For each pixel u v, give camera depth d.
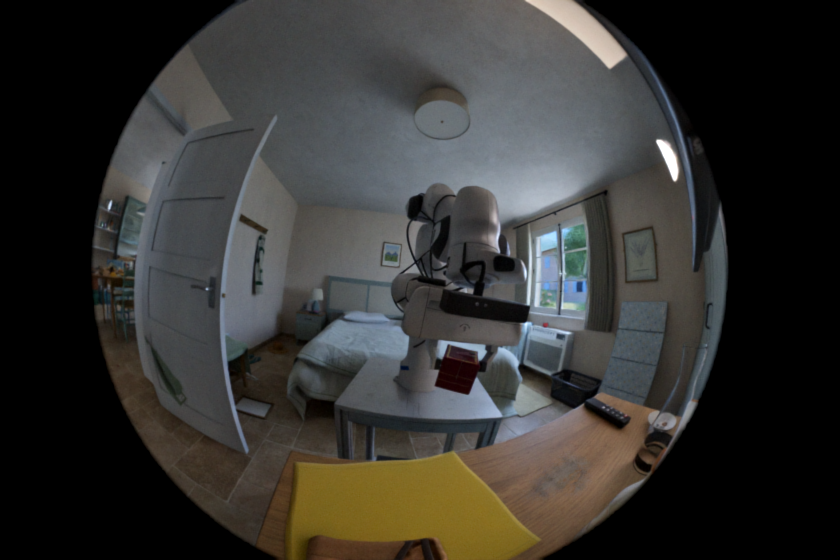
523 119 1.098
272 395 1.289
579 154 1.216
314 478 0.164
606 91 0.473
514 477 0.176
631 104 0.405
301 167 2.076
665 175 0.595
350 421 0.422
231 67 0.472
